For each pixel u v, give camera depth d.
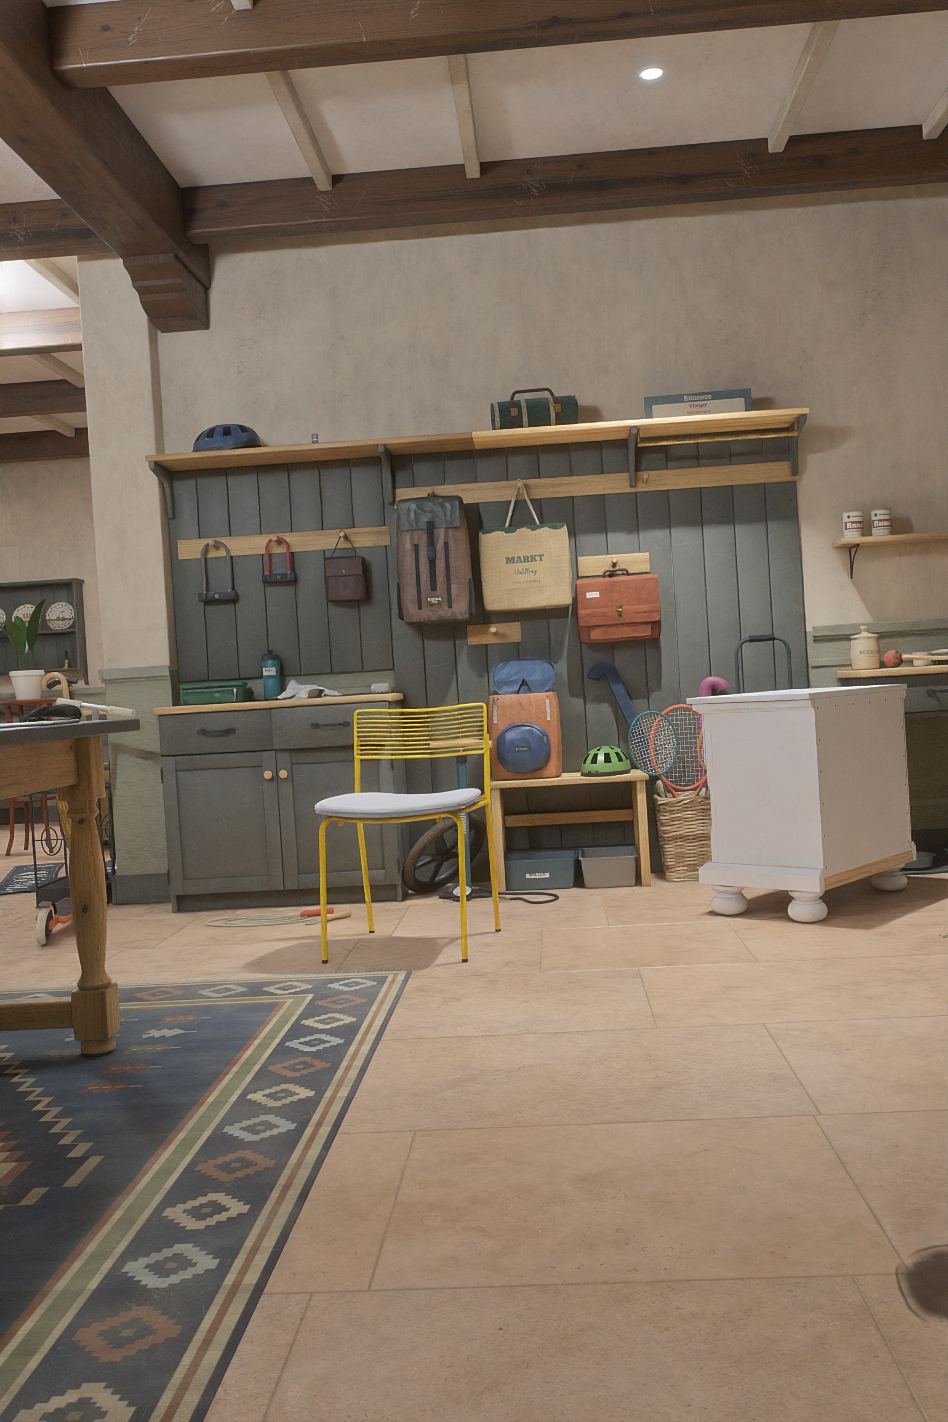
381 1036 2.938
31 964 4.036
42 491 9.195
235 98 4.153
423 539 4.963
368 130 4.449
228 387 5.217
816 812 3.919
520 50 3.952
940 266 5.038
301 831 4.818
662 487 5.098
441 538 4.958
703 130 4.615
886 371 5.058
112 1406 1.441
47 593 9.200
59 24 3.547
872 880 4.420
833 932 3.786
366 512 5.175
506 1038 2.863
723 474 5.082
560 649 5.139
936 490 5.056
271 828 4.817
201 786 4.837
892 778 4.297
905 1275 1.646
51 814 9.220
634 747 5.129
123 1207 2.014
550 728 4.893
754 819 4.070
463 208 4.783
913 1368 1.430
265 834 4.826
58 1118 2.474
